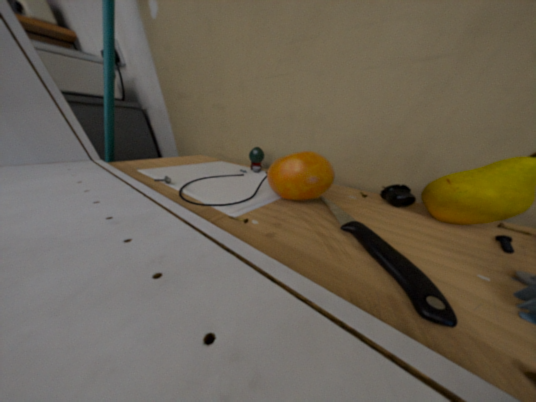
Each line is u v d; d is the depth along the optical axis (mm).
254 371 58
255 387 55
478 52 174
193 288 87
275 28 275
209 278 93
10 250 105
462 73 186
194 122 530
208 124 493
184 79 465
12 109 257
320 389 55
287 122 339
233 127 437
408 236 168
